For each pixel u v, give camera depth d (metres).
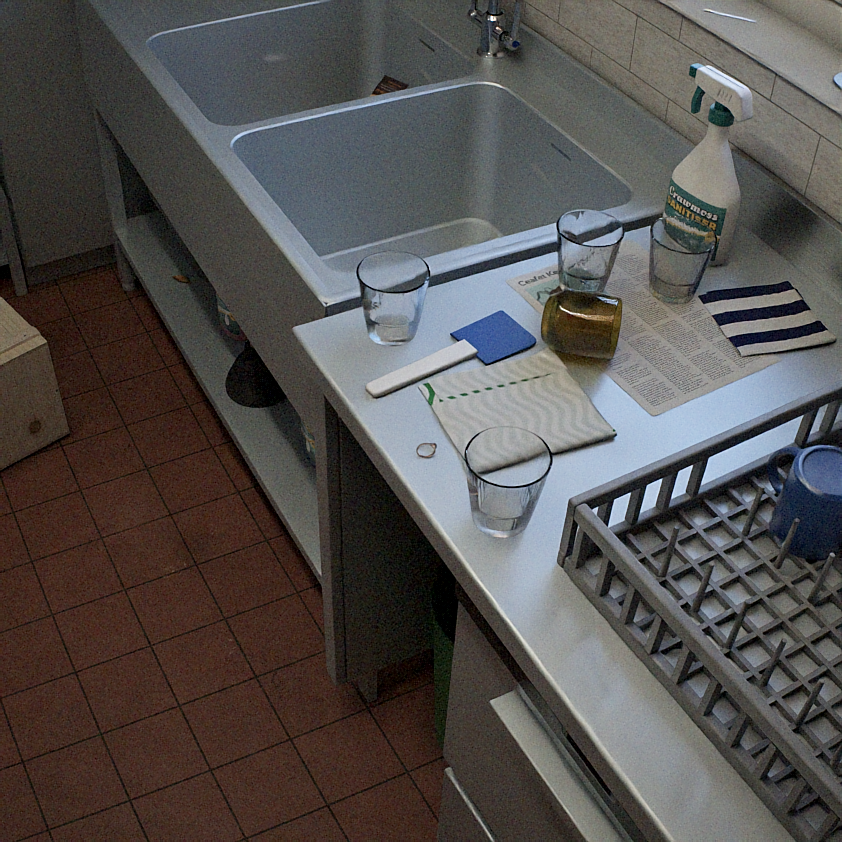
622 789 0.973
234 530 2.324
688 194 1.480
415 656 2.115
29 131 2.543
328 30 2.188
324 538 1.682
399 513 1.697
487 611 1.123
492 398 1.313
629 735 1.001
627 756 0.985
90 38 2.253
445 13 2.108
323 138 1.828
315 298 1.457
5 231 2.719
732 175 1.443
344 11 2.177
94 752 1.932
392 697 2.047
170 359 2.701
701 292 1.484
